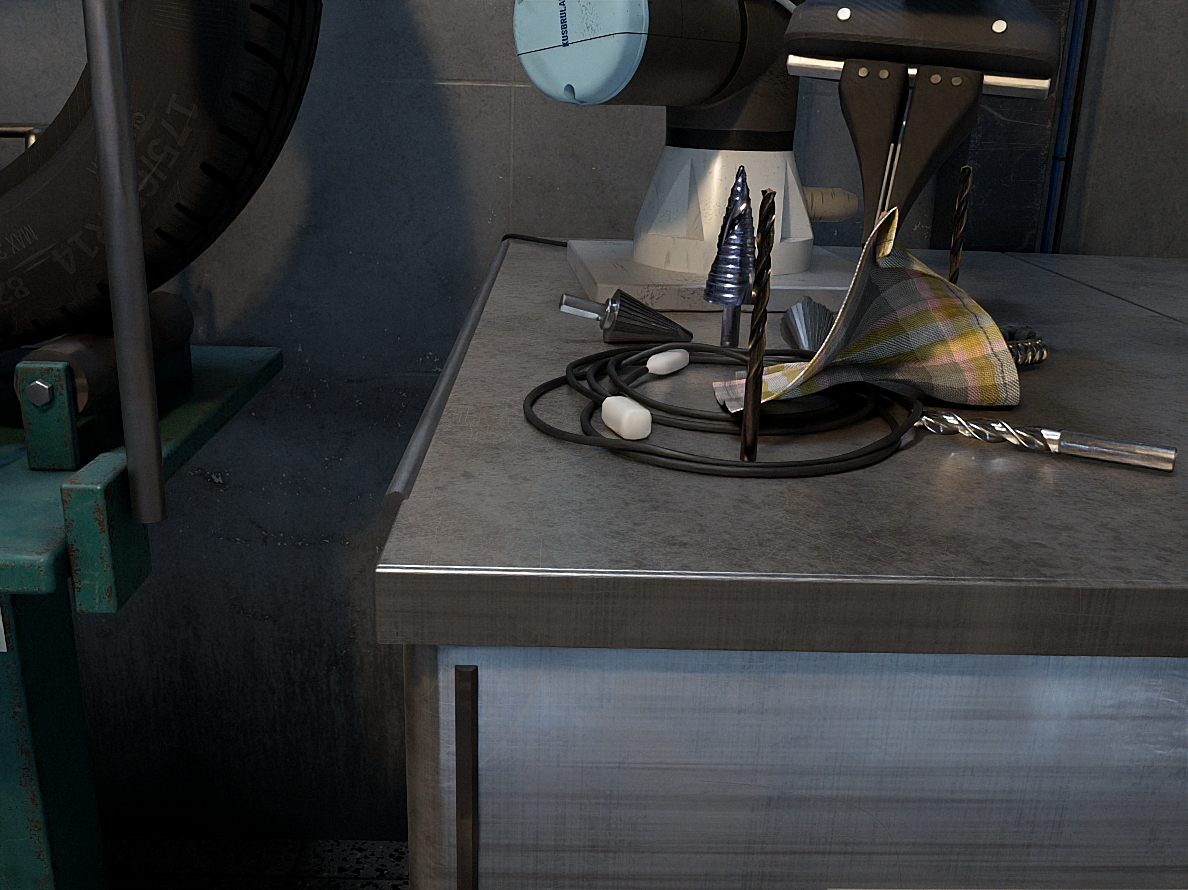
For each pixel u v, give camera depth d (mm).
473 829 350
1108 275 922
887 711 343
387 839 1372
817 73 483
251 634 1281
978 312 490
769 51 709
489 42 1086
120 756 1328
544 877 359
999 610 325
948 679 340
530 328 639
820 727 344
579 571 320
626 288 693
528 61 648
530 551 333
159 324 862
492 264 849
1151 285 879
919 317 505
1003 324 700
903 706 342
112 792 1344
